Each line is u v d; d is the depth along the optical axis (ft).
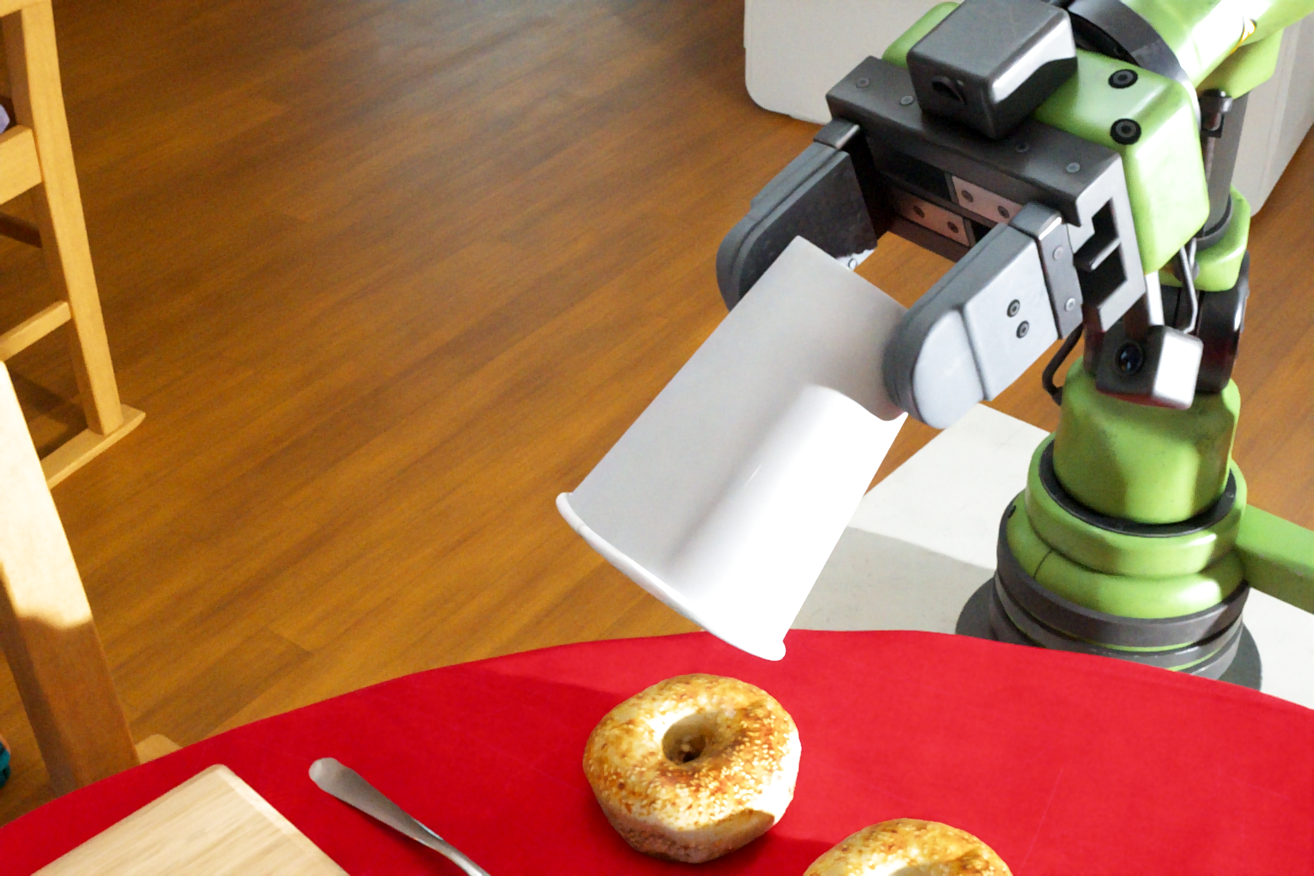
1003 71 1.710
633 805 2.646
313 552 7.199
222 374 8.171
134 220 9.256
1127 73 1.753
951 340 1.685
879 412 1.725
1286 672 3.879
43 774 6.278
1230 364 3.173
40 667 3.219
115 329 8.467
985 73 1.710
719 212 9.263
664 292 8.674
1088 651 3.453
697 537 1.697
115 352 8.317
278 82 10.479
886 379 1.705
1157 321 2.018
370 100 10.286
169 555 7.191
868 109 1.842
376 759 2.851
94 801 2.784
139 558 7.178
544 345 8.330
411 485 7.529
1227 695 2.944
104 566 7.142
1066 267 1.733
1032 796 2.780
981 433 4.557
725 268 1.828
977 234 1.853
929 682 2.974
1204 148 2.828
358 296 8.671
